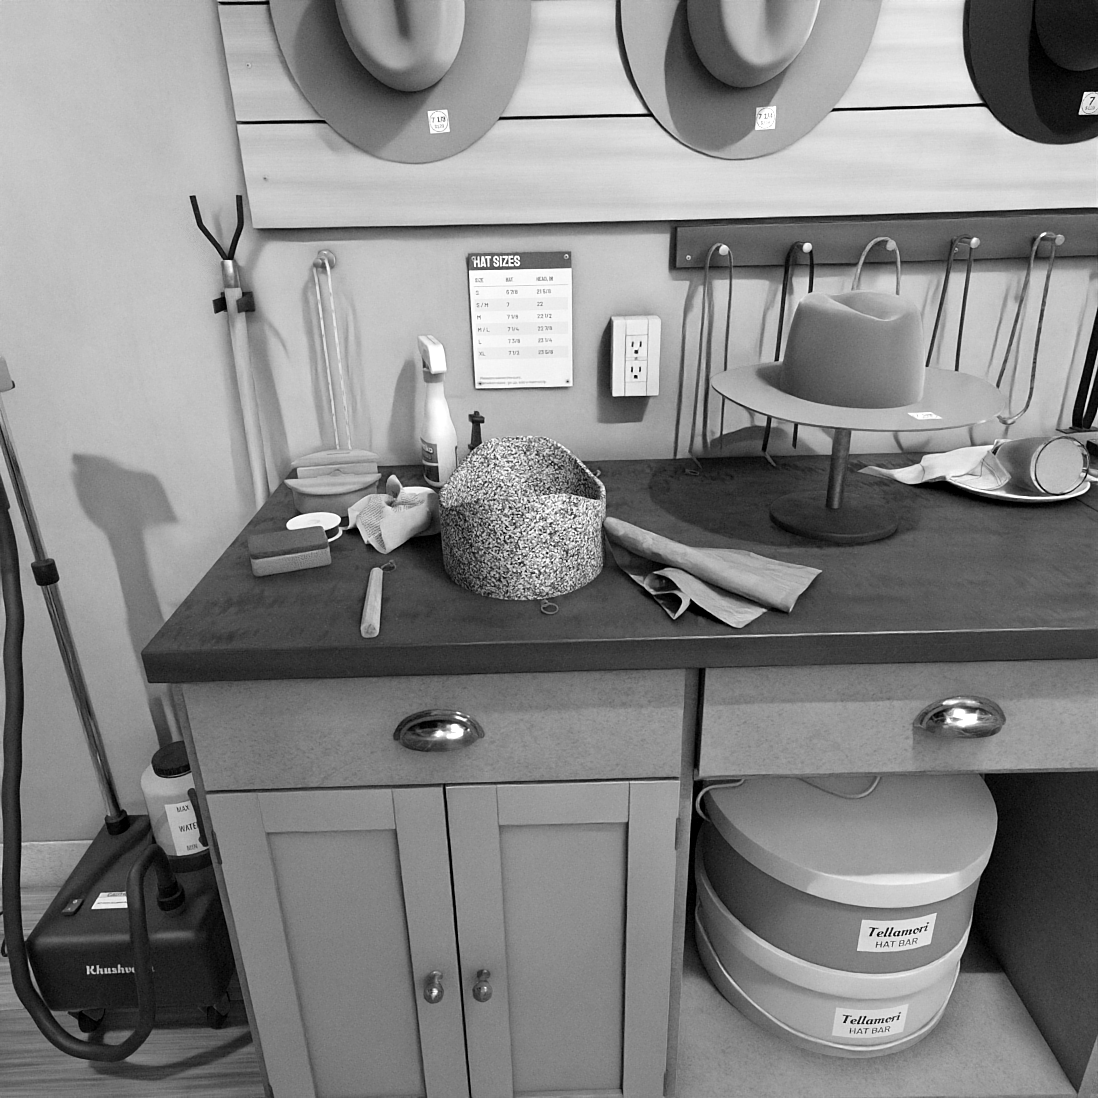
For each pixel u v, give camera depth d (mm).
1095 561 1041
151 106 1230
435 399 1301
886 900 1179
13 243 1301
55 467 1446
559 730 967
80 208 1283
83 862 1522
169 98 1226
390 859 1050
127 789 1722
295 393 1401
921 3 1177
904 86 1217
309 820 1013
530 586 969
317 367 1384
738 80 1168
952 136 1244
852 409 1016
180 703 966
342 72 1193
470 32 1175
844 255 1308
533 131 1231
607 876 1068
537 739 972
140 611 1559
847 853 1221
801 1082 1284
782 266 1333
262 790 1000
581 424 1430
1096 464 1374
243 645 894
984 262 1337
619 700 952
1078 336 1386
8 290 1329
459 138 1230
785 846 1235
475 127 1224
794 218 1305
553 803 1010
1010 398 1426
